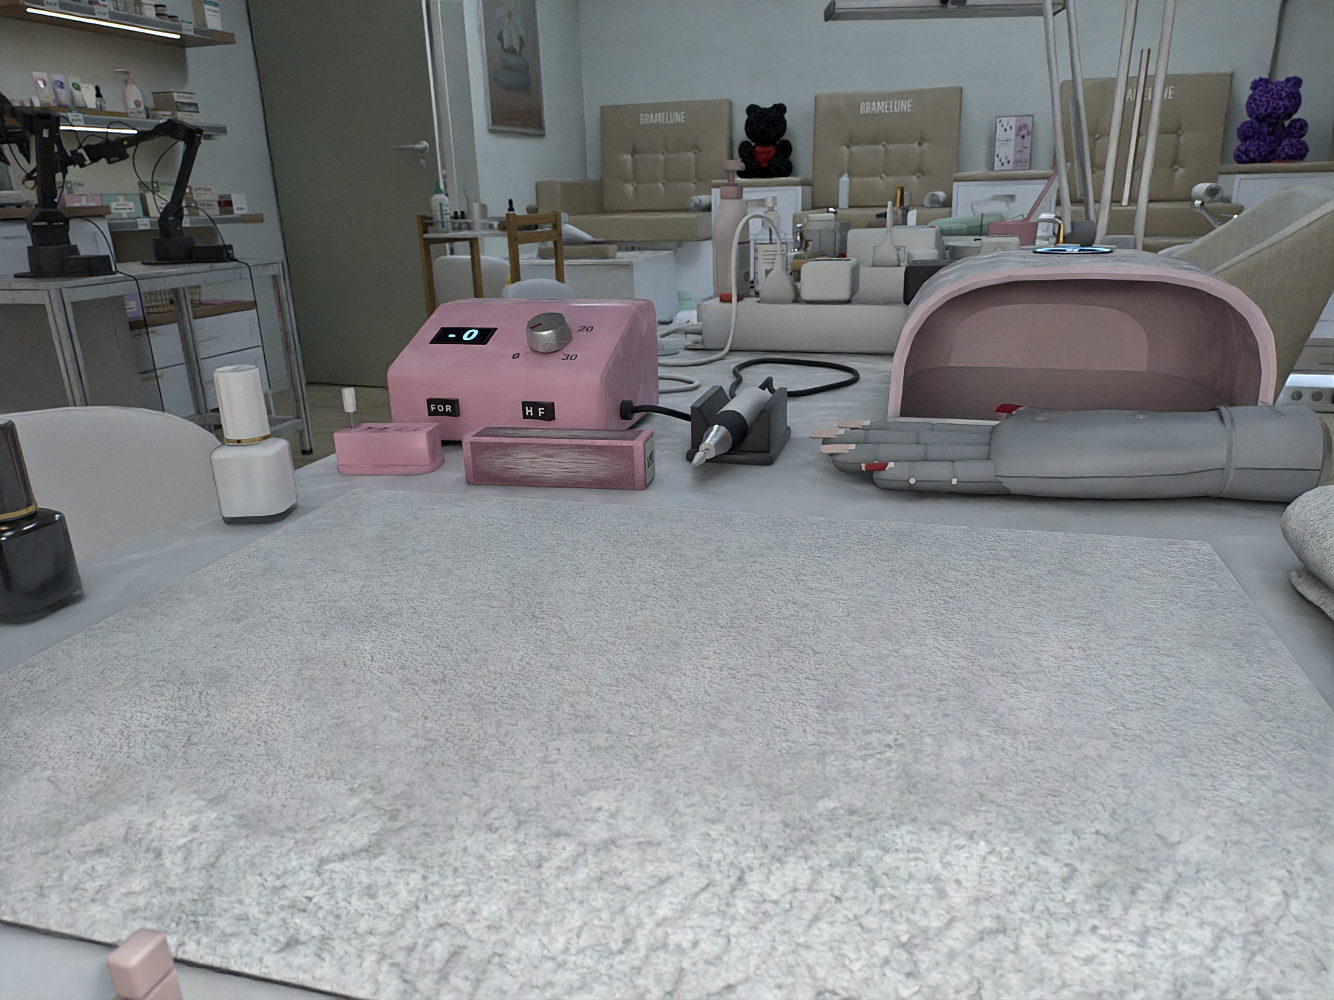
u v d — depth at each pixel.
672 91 5.160
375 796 0.225
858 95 4.796
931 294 0.550
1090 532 0.395
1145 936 0.178
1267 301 1.552
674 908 0.187
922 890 0.191
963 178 4.448
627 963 0.176
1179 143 4.445
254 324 4.015
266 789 0.229
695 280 4.778
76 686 0.280
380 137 4.279
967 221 1.738
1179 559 0.356
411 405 0.554
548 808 0.219
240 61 4.308
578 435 0.472
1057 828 0.208
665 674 0.279
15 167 3.342
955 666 0.278
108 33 3.619
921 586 0.334
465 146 4.238
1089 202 1.092
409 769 0.235
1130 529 0.397
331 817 0.218
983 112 4.748
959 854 0.201
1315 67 4.352
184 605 0.338
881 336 0.814
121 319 3.280
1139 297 0.667
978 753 0.235
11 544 0.325
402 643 0.301
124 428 1.090
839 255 1.788
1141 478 0.416
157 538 0.417
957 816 0.213
